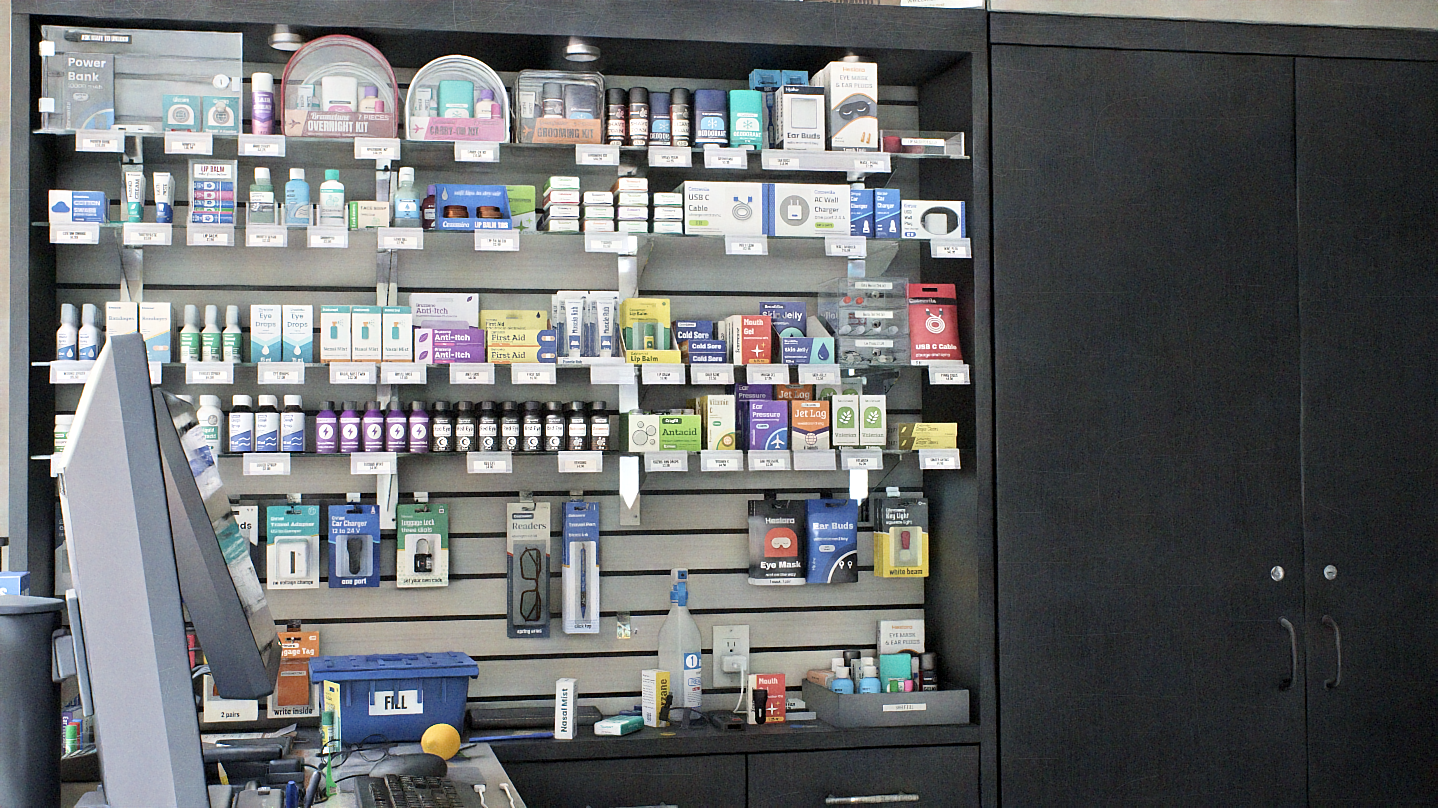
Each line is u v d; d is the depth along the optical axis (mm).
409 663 3190
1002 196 3390
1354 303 3530
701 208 3300
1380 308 3541
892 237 3372
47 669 1407
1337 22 3536
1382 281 3544
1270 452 3484
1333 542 3505
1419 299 3559
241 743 3067
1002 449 3373
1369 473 3525
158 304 3101
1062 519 3393
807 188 3342
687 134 3301
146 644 1201
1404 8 3567
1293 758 3473
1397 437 3540
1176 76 3469
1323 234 3522
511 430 3215
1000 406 3375
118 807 1219
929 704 3360
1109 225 3431
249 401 3144
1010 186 3393
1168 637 3429
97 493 1208
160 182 3117
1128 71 3449
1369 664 3512
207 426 3111
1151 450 3434
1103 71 3439
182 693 1204
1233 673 3453
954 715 3369
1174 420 3445
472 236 3286
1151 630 3422
